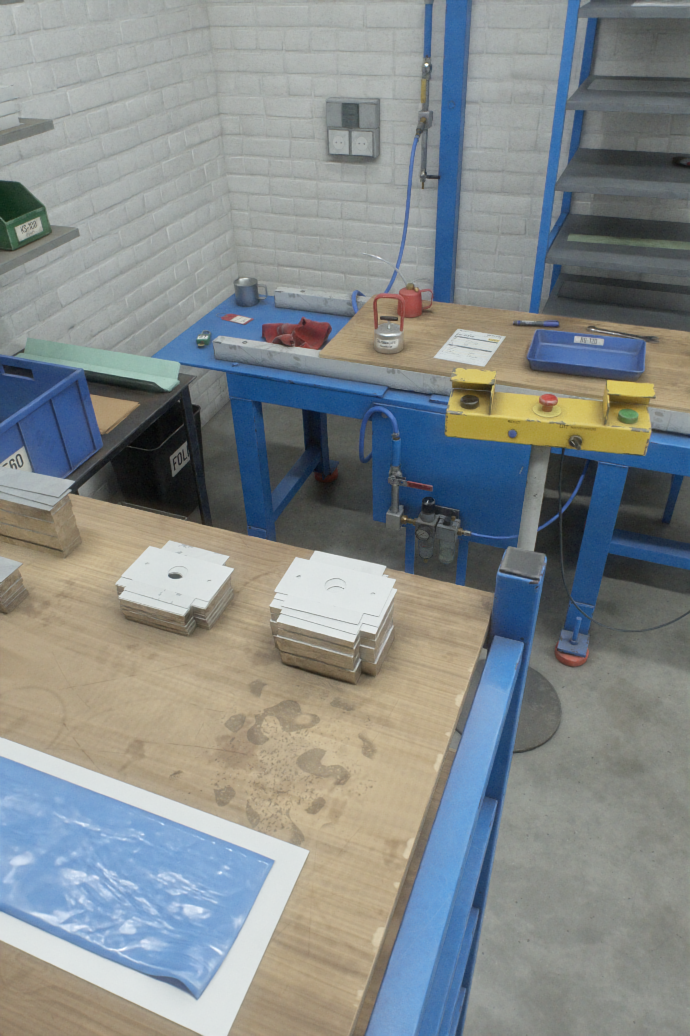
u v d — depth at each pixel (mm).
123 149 2638
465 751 636
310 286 3454
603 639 2420
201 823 571
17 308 2341
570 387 1975
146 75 2675
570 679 2296
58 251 2449
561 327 2269
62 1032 465
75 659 706
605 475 2017
